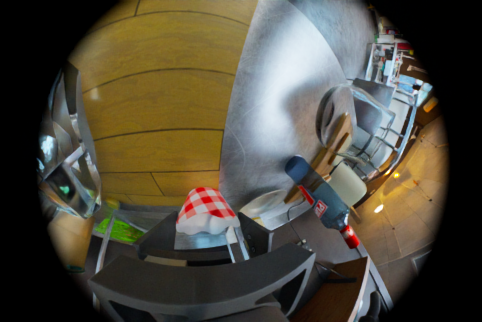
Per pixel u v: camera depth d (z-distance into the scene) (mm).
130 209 89
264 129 87
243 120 75
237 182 127
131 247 113
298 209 477
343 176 240
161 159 67
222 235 302
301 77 55
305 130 104
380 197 1554
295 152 127
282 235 351
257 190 161
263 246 56
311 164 176
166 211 125
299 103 75
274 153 113
